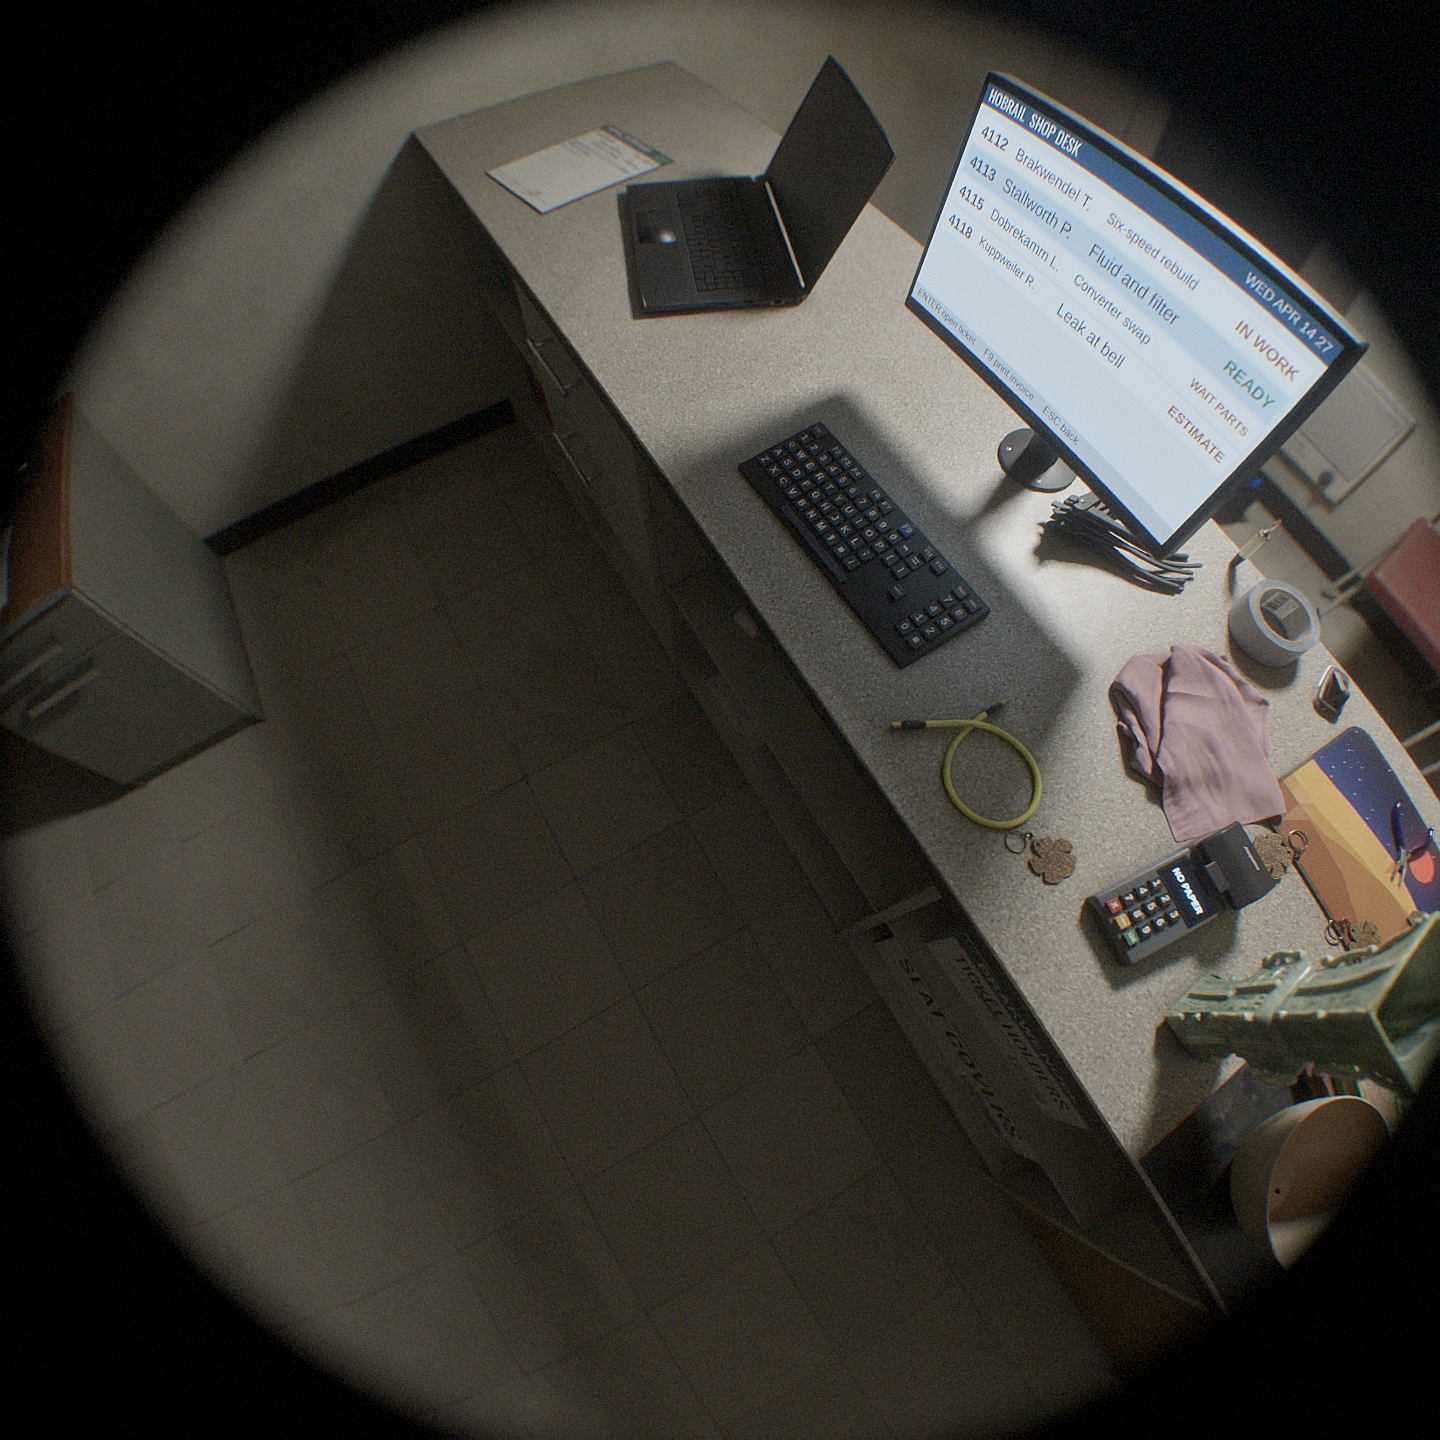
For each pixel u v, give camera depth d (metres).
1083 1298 1.128
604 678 1.829
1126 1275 0.854
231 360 1.502
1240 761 0.762
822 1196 1.382
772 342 1.013
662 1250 1.333
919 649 0.804
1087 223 0.616
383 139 1.276
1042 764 0.764
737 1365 1.246
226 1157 1.349
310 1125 1.392
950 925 1.128
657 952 1.567
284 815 1.662
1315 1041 0.467
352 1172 1.361
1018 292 0.724
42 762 1.686
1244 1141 0.582
